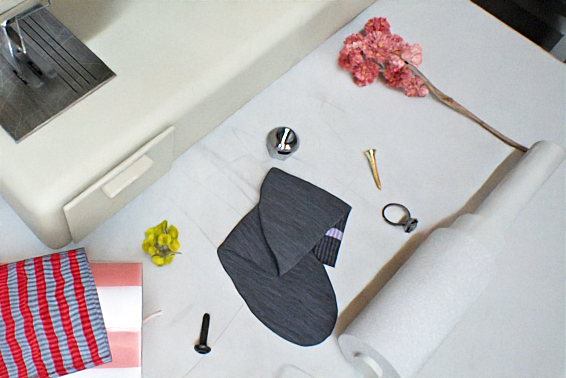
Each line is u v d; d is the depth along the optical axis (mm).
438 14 506
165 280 370
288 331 357
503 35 498
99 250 378
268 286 370
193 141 398
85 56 356
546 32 1018
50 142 326
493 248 358
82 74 349
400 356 312
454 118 450
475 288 341
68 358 282
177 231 377
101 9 379
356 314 367
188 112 356
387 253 389
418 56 443
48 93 340
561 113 459
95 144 327
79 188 320
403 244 393
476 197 416
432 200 412
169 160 375
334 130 437
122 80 351
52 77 331
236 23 380
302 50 434
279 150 407
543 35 1025
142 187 373
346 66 452
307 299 367
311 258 380
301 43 421
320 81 460
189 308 362
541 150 401
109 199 346
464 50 486
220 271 376
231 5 388
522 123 452
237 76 373
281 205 386
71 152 324
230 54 367
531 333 368
